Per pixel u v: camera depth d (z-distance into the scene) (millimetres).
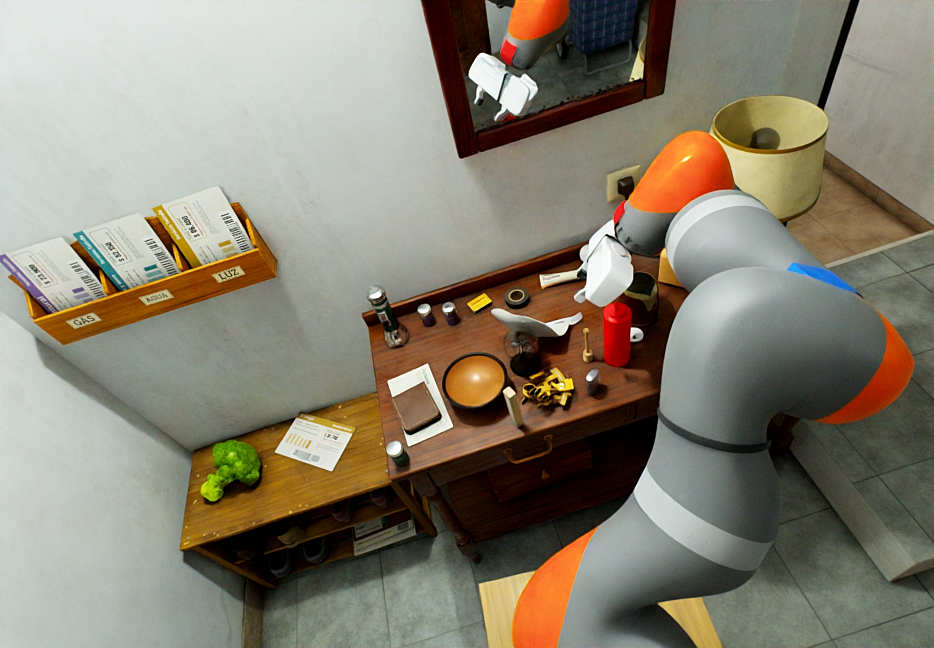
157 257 1097
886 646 1359
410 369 1268
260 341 1374
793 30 1098
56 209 1002
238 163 1021
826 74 1194
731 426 475
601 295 891
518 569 1662
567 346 1217
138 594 1253
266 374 1469
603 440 1679
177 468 1550
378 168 1099
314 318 1360
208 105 934
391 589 1701
